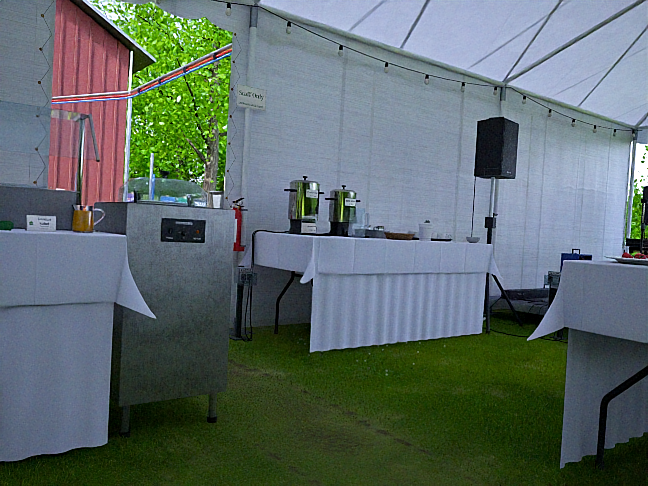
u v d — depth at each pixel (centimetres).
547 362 384.5
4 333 181.0
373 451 213.9
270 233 403.1
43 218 191.2
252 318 441.7
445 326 446.3
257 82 432.2
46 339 188.7
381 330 404.0
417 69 532.9
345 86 483.9
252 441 217.0
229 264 232.6
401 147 527.4
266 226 444.4
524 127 640.6
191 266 222.6
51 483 173.7
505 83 603.1
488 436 236.5
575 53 570.5
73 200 216.1
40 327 187.3
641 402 239.3
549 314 199.5
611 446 225.0
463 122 577.4
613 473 205.0
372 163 506.4
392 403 274.6
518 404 284.1
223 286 231.5
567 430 205.0
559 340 464.8
